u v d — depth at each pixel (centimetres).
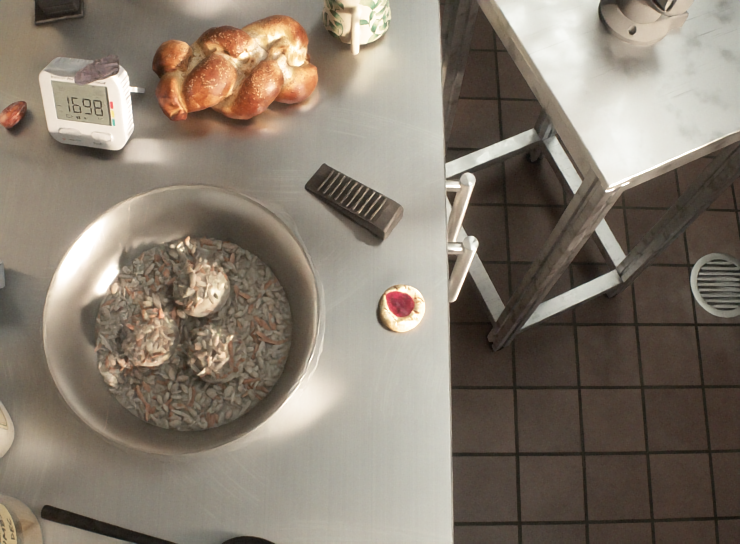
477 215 196.7
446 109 153.3
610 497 174.3
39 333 93.1
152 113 103.1
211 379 85.0
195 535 85.8
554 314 174.1
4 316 93.7
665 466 176.6
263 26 101.8
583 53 105.3
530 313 157.6
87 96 94.9
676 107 102.8
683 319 188.3
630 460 177.1
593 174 101.5
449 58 134.4
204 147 101.5
